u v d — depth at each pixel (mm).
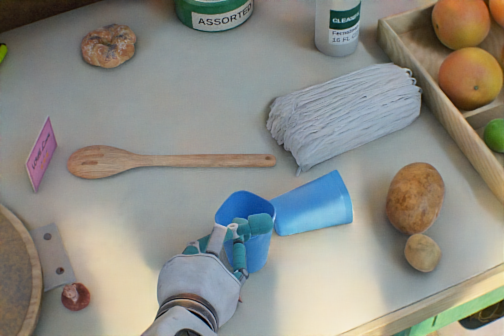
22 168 1264
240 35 1431
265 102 1335
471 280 1127
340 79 1281
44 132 1233
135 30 1445
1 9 1417
